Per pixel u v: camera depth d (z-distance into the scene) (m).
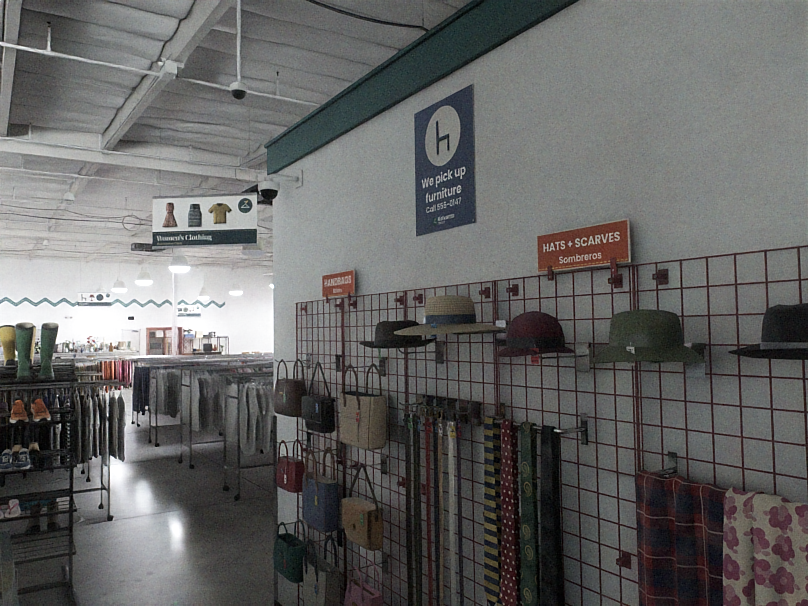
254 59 7.651
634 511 1.916
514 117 2.378
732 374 1.631
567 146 2.158
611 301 1.957
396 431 3.031
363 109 3.280
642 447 1.857
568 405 2.138
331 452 3.369
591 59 2.076
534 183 2.286
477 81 2.562
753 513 1.411
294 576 3.517
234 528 6.153
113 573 5.032
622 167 1.969
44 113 9.721
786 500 1.389
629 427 1.935
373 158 3.248
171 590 4.681
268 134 10.555
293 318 4.068
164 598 4.541
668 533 1.622
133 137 11.046
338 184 3.569
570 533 2.074
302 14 6.259
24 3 6.137
